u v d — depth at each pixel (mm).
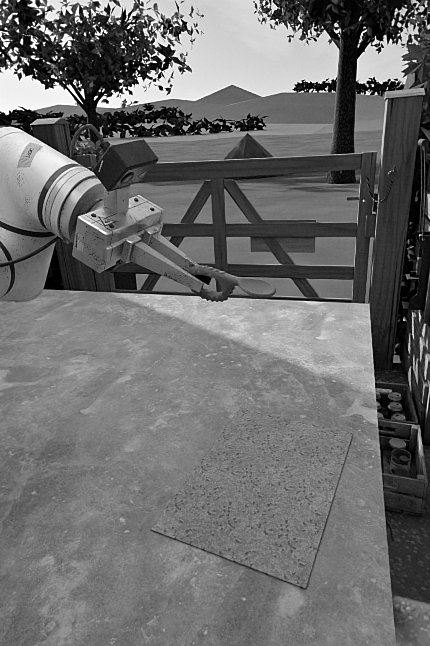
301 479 707
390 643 482
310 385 973
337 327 1256
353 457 752
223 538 611
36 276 676
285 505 659
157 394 973
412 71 2243
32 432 868
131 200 615
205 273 551
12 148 588
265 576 559
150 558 592
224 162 2625
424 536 1623
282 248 2769
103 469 758
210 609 525
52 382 1049
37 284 689
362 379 986
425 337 2016
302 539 603
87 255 560
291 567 566
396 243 2450
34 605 543
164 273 570
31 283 677
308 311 1381
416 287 2015
